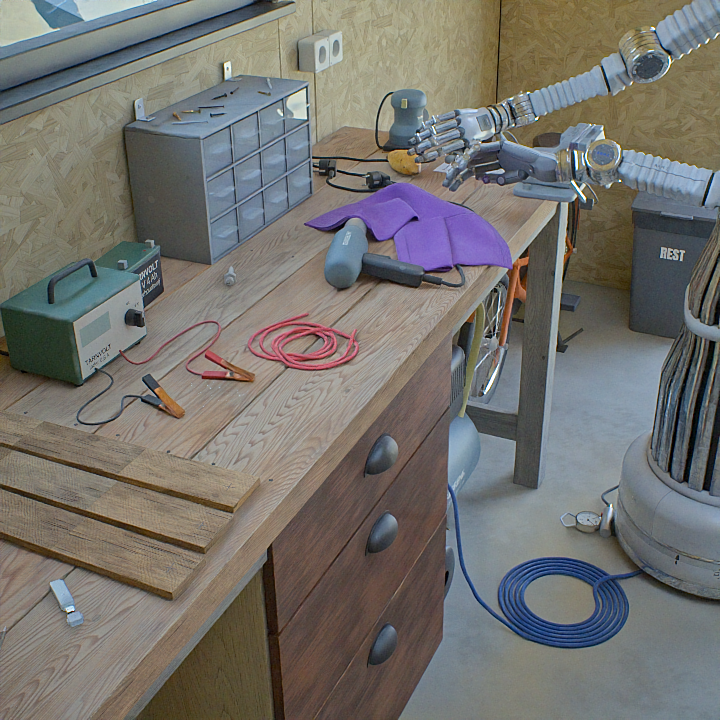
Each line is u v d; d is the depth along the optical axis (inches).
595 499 107.60
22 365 59.86
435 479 75.66
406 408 66.82
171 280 71.75
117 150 72.04
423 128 87.48
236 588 50.02
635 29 87.54
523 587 95.45
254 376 59.64
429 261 72.46
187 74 77.83
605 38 136.83
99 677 39.77
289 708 58.64
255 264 73.92
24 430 54.47
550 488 109.41
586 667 87.17
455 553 100.44
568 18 137.72
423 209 80.34
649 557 94.94
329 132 101.33
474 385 118.35
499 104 90.71
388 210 80.98
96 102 69.00
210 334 64.60
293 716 59.43
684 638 89.90
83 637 41.67
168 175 71.84
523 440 107.23
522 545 101.32
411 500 71.49
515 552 100.42
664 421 92.46
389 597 71.26
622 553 100.00
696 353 87.26
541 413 104.81
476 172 79.60
